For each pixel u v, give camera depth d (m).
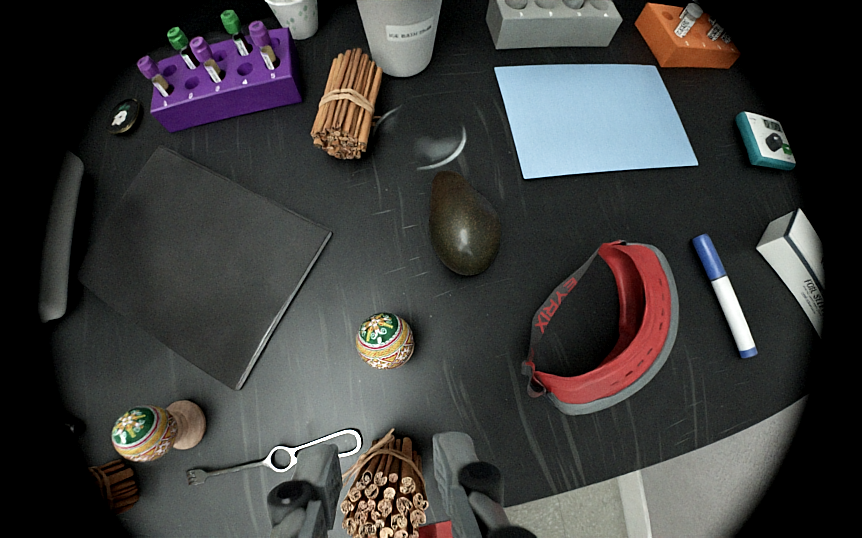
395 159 0.353
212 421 0.292
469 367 0.311
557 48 0.396
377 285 0.324
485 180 0.352
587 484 0.293
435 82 0.376
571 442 0.300
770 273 0.344
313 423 0.296
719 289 0.324
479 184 0.351
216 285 0.309
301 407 0.299
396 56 0.342
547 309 0.320
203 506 0.276
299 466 0.103
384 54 0.343
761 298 0.337
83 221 0.328
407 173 0.350
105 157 0.345
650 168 0.364
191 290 0.307
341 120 0.296
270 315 0.305
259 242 0.319
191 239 0.317
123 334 0.305
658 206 0.354
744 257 0.346
